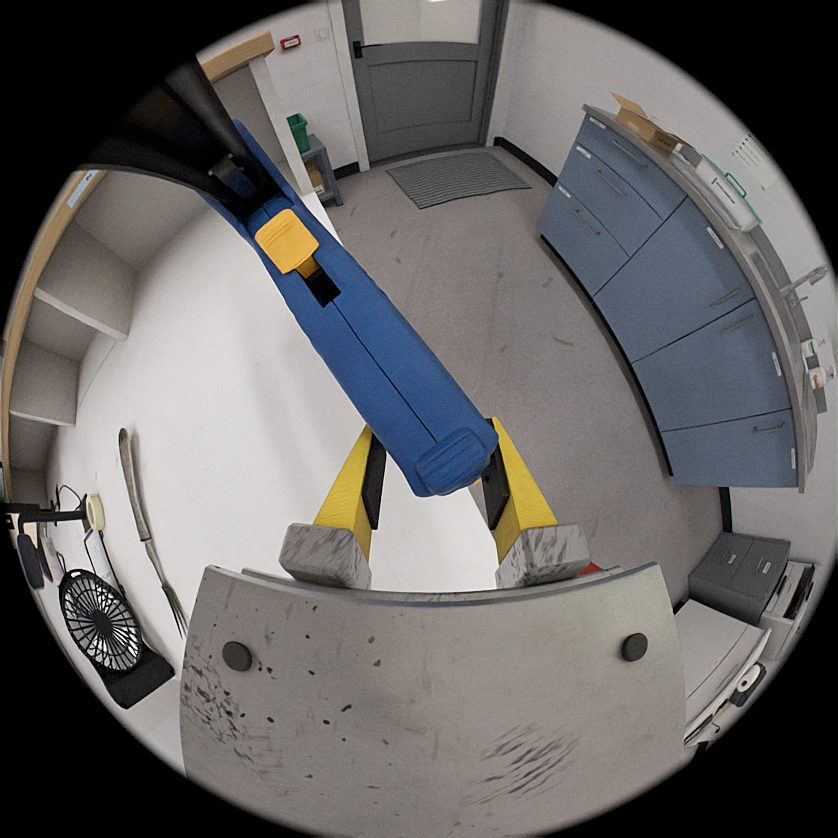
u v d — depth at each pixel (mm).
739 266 297
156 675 99
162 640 152
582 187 703
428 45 388
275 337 202
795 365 215
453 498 187
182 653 152
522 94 773
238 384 197
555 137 939
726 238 283
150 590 165
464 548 182
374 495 77
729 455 585
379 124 1017
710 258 395
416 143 1274
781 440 306
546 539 54
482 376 1124
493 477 80
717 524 1012
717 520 1016
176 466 187
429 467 63
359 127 938
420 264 1197
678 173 288
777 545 409
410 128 1117
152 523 178
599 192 650
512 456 79
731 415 545
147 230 179
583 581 51
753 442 449
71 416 179
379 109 888
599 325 1164
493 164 1329
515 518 64
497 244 1219
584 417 1104
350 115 820
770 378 325
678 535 1017
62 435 187
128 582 162
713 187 274
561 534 54
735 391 502
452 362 1131
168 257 224
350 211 1256
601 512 1048
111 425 192
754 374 394
